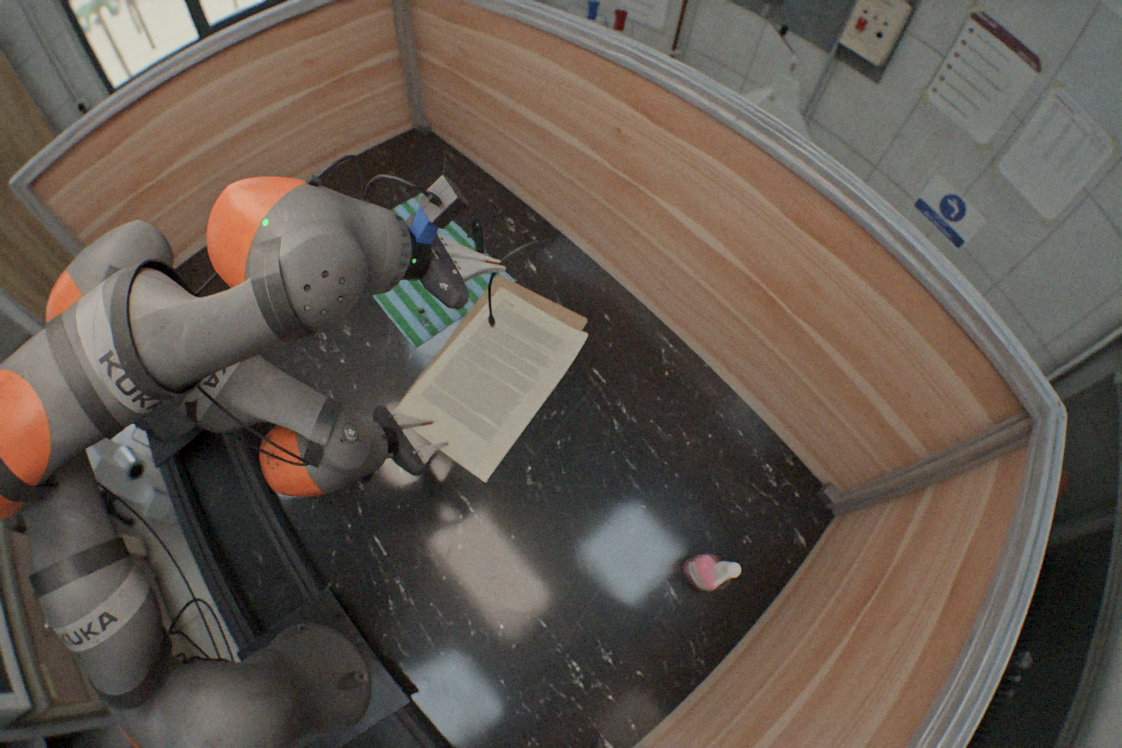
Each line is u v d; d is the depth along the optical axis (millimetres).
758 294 809
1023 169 570
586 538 884
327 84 1133
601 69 751
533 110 995
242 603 762
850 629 511
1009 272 736
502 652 773
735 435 994
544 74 878
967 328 433
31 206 630
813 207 595
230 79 898
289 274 311
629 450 973
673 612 814
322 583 813
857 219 509
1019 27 377
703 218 809
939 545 467
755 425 1007
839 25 760
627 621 806
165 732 283
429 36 1095
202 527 814
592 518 903
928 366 553
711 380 1058
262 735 347
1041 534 271
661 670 758
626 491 931
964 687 219
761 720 490
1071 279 566
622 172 908
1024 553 264
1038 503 287
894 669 359
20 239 1421
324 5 913
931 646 333
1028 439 394
